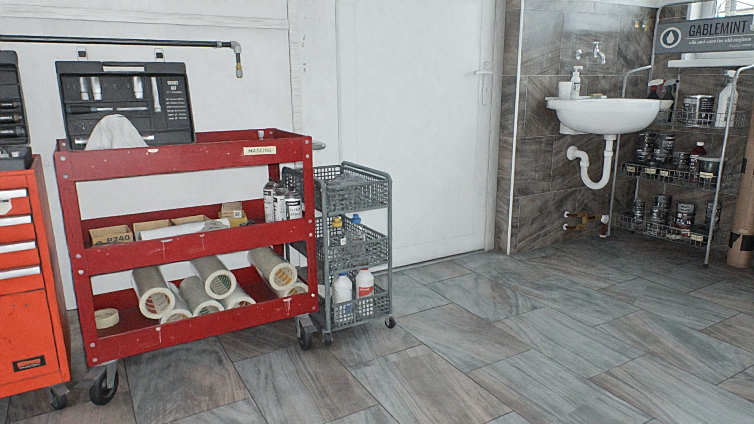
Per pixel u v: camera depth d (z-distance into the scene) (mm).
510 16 2827
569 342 2063
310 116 2283
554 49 2929
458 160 2929
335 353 1989
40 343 1563
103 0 1806
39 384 1585
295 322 2029
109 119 1564
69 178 1491
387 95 2609
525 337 2105
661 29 3153
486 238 3149
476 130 2950
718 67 3050
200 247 1726
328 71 2282
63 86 1780
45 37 1685
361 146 2595
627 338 2093
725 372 1848
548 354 1974
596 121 2712
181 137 1968
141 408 1660
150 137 1898
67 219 1510
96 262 1575
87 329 1598
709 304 2404
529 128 2959
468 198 3026
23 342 1539
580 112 2745
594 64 3121
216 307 1902
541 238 3208
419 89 2698
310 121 2288
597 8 3035
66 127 1755
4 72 1697
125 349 1672
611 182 3445
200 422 1591
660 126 3398
